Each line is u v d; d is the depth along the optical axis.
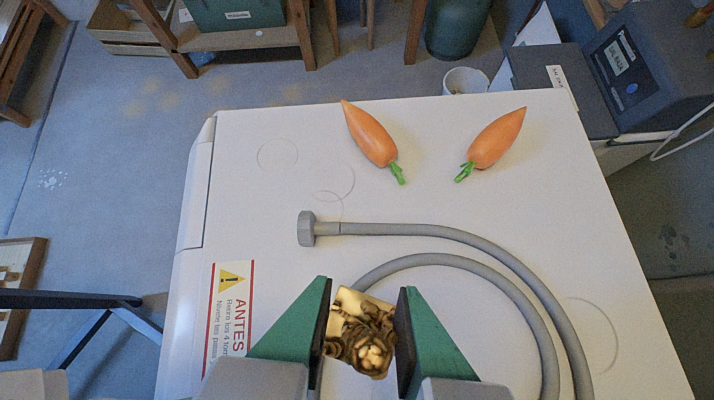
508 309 0.323
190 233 0.356
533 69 0.747
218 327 0.315
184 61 1.409
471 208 0.364
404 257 0.330
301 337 0.073
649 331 0.315
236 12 1.305
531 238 0.351
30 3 1.484
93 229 1.230
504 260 0.329
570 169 0.384
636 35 0.655
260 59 1.563
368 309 0.115
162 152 1.361
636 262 0.341
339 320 0.127
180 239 0.369
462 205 0.365
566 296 0.328
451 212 0.362
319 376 0.289
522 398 0.293
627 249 0.347
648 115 0.635
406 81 1.514
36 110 1.442
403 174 0.380
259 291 0.328
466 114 0.414
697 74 0.591
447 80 1.353
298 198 0.368
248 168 0.383
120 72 1.528
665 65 0.608
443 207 0.364
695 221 0.744
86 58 1.561
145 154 1.357
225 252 0.344
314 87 1.498
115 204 1.270
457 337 0.312
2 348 1.035
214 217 0.359
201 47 1.348
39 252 1.179
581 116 0.696
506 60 0.785
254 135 0.400
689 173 0.748
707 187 0.712
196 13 1.288
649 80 0.631
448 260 0.327
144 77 1.517
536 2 1.205
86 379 1.037
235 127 0.405
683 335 0.794
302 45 1.383
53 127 1.407
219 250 0.344
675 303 0.807
